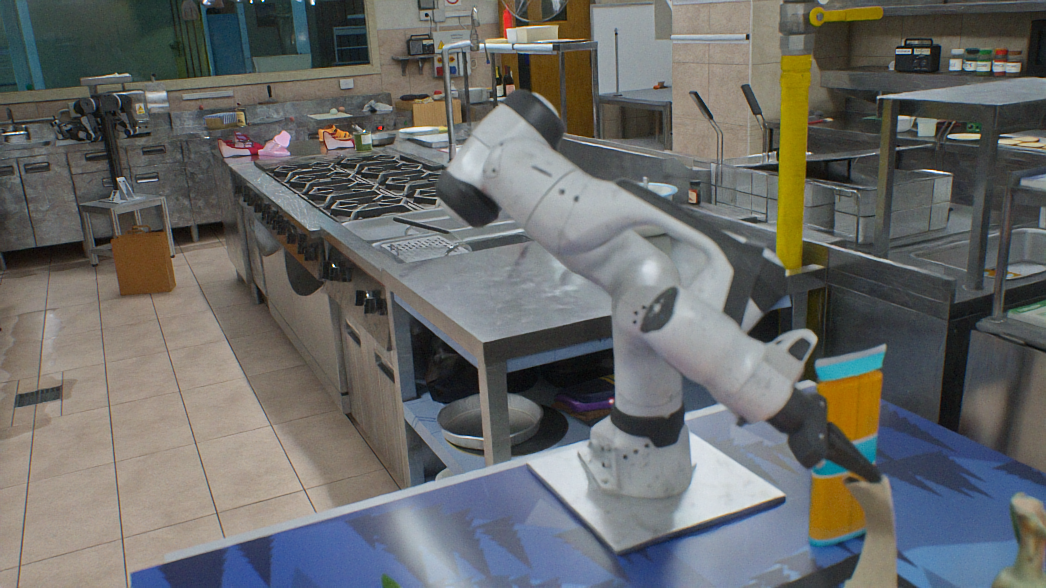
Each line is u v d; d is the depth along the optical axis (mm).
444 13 8204
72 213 6707
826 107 5756
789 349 1051
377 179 4709
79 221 6741
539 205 1158
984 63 4492
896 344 2305
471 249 2929
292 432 3729
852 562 1287
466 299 2378
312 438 3664
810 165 2973
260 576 1335
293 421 3832
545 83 8987
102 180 6738
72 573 2833
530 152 1176
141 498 3267
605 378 2748
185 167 6975
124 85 6895
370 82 8121
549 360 2167
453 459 2436
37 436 3830
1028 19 4615
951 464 1537
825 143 5135
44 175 6562
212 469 3453
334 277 3282
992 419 2043
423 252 2966
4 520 3171
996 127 2078
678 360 1043
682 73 6034
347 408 3690
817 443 1026
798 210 2465
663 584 1263
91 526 3099
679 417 1453
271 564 1363
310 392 4125
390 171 4732
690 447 1624
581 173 1182
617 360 1437
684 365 1044
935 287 2162
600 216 1143
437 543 1393
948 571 1255
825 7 5293
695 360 1033
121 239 5734
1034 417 1946
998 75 4450
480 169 1253
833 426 1082
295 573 1337
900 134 4712
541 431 2556
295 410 3941
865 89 5151
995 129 2080
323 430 3731
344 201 3764
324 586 1302
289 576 1331
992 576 1239
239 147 5514
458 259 2775
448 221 3618
